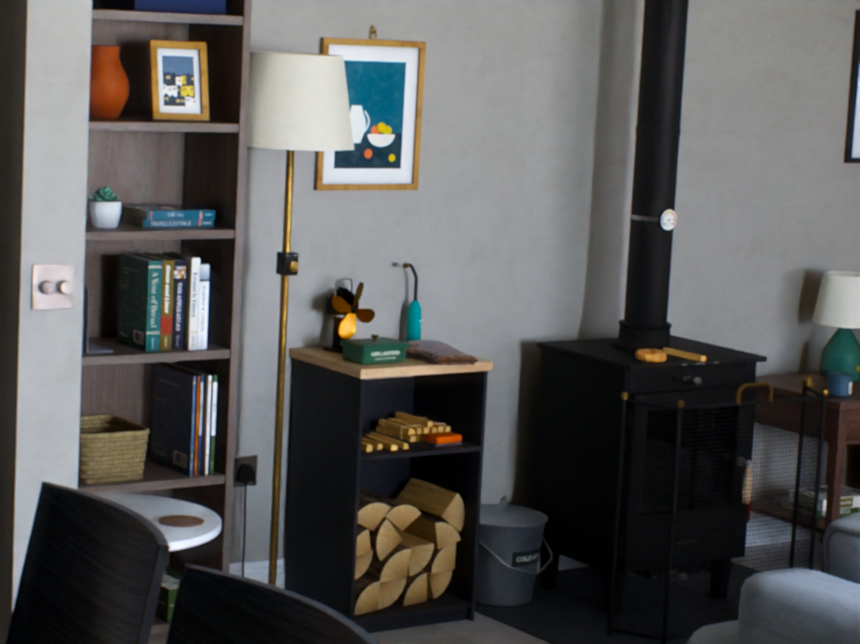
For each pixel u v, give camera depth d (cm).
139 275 562.0
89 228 552.2
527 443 671.8
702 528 608.1
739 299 713.2
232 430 574.9
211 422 573.4
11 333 419.9
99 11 536.5
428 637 605.0
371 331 633.1
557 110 659.7
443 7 630.9
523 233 659.2
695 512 640.8
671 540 601.6
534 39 651.0
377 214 628.4
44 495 366.1
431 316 644.4
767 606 387.3
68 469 427.1
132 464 563.2
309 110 567.2
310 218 615.8
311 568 614.0
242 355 609.7
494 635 610.3
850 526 394.8
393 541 610.2
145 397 591.3
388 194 629.5
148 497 506.3
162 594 575.7
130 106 576.2
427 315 643.5
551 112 658.6
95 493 507.5
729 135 700.4
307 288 618.6
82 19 415.0
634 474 625.2
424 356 606.6
